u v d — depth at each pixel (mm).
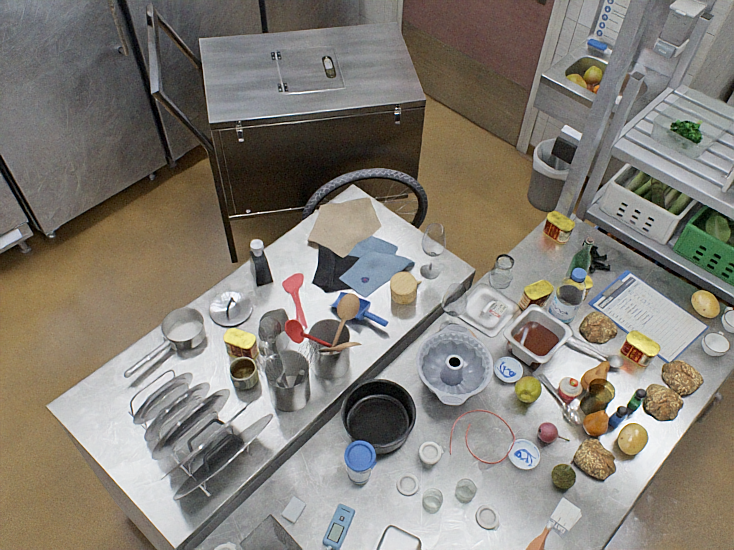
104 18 3099
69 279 3529
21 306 3426
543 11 3552
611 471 2119
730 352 2405
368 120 3067
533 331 2371
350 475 2046
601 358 2370
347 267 2488
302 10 3960
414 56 4358
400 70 3157
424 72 4378
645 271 2601
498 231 3819
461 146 4216
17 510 2858
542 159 3780
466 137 4265
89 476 2941
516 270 2584
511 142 4211
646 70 3314
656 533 2884
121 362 2243
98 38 3129
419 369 2210
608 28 3348
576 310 2364
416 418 2212
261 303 2396
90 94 3252
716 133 2568
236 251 3672
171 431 1887
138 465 2046
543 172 3693
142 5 3198
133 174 3704
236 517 2014
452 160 4141
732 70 3729
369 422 2197
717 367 2368
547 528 1857
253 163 3124
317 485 2075
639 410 2261
